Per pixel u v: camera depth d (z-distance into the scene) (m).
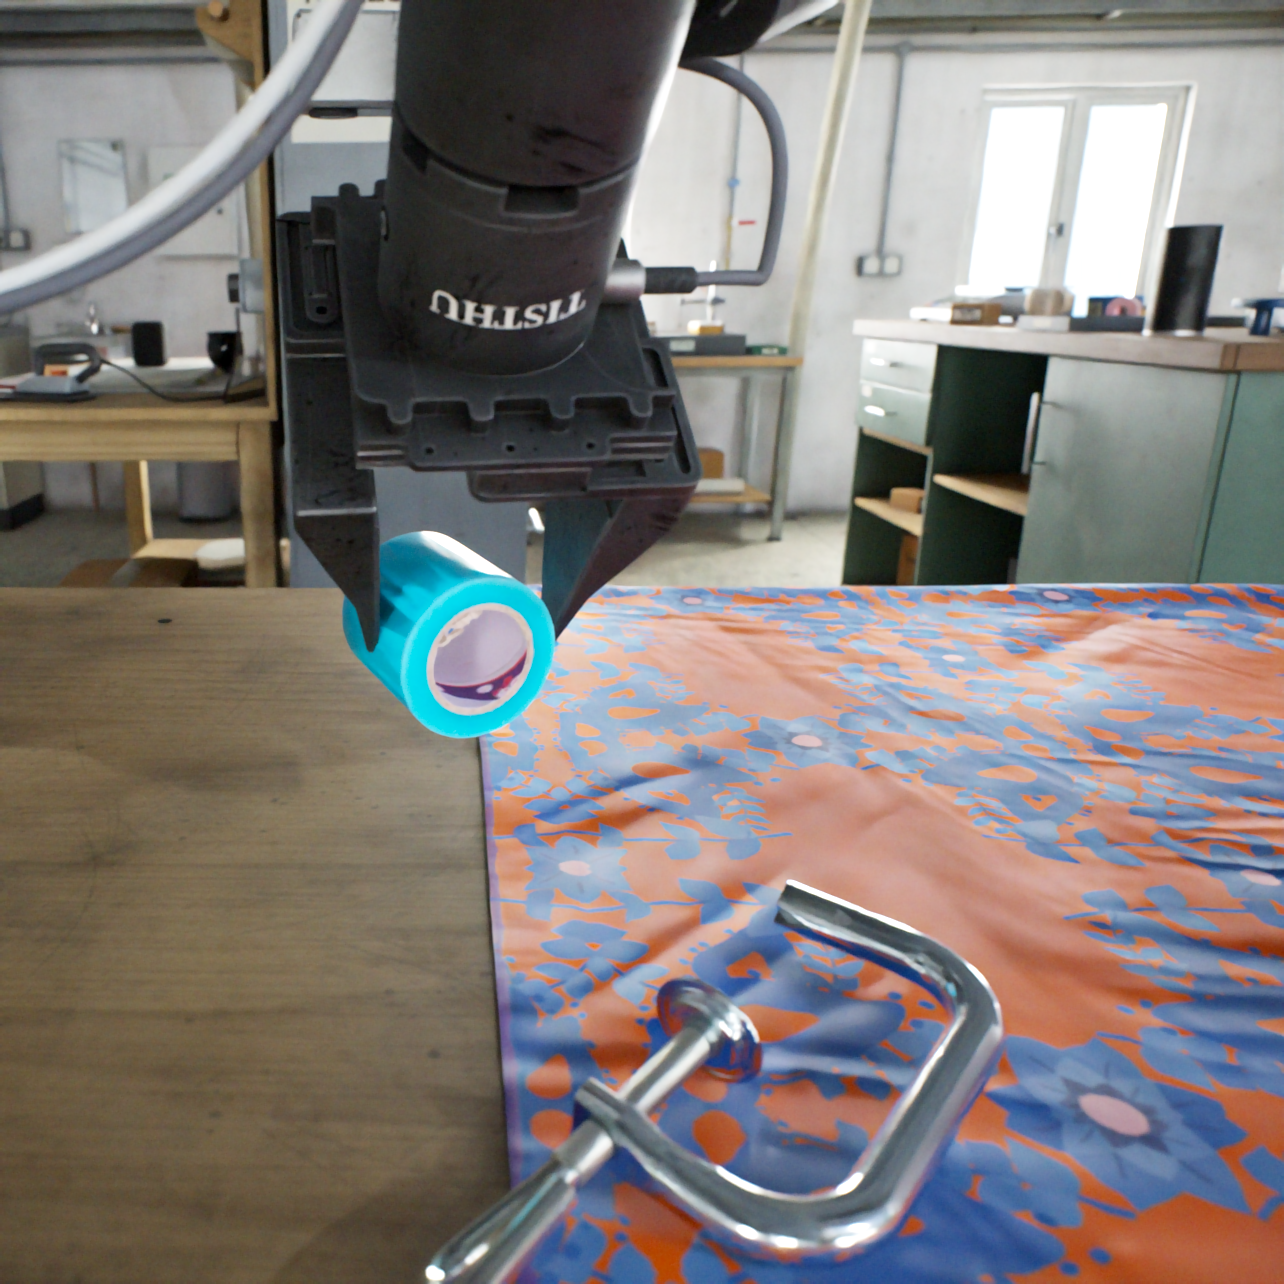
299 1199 0.220
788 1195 0.204
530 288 0.245
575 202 0.228
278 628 0.600
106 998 0.284
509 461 0.264
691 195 5.008
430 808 0.388
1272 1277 0.200
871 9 4.435
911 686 0.502
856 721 0.461
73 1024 0.274
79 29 4.834
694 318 5.161
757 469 5.351
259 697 0.497
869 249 5.047
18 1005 0.282
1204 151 4.881
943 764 0.419
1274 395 1.818
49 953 0.304
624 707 0.479
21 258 5.191
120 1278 0.203
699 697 0.490
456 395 0.266
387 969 0.295
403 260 0.254
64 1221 0.215
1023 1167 0.226
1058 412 2.317
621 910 0.321
